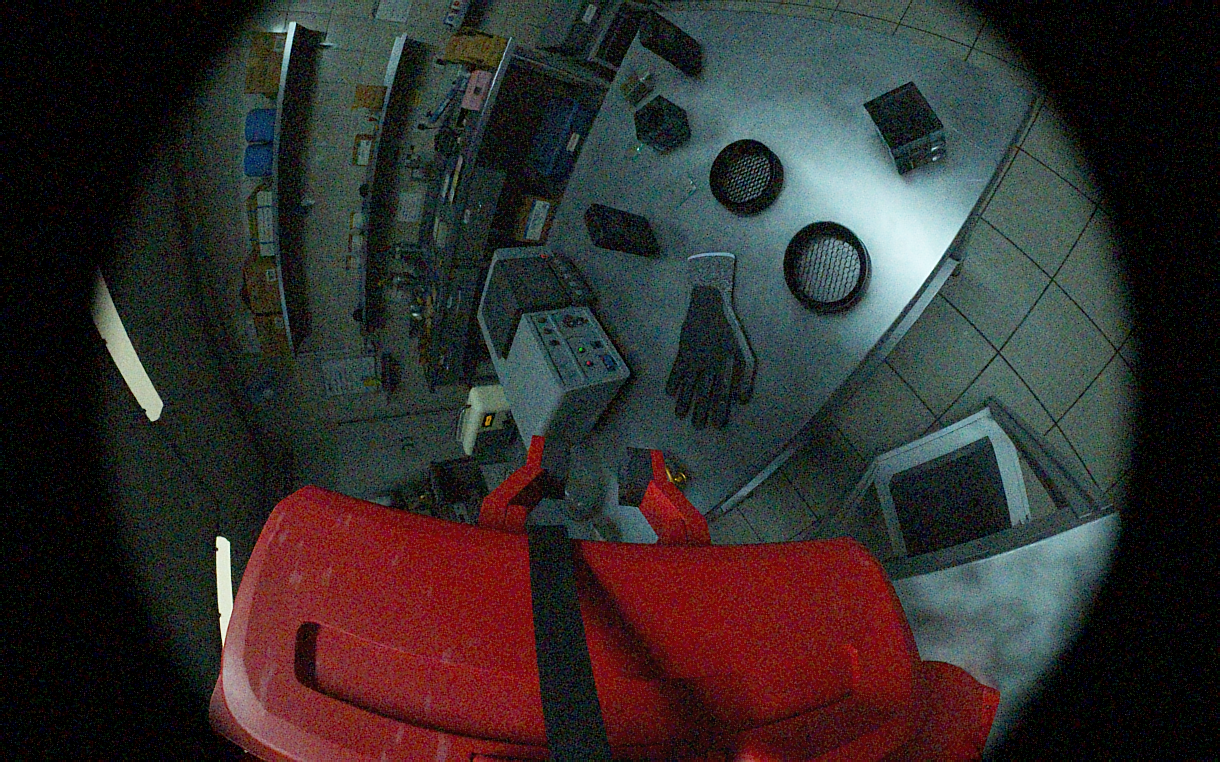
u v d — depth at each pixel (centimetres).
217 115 71.1
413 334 265.4
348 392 264.6
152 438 74.7
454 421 346.5
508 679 5.6
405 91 133.6
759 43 31.4
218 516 128.5
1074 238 36.3
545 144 192.4
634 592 7.7
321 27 76.5
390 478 270.9
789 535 127.2
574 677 5.2
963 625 19.0
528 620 6.7
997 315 62.0
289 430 247.3
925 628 22.4
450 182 157.9
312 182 139.0
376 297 224.2
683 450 53.0
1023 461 56.6
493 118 176.0
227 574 111.7
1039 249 46.7
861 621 7.3
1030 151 39.8
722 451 47.3
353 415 286.5
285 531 6.2
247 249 135.1
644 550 8.8
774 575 8.5
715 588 8.1
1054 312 46.2
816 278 33.1
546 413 55.9
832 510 63.1
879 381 96.9
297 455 268.5
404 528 7.6
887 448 95.5
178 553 76.3
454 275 183.9
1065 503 15.0
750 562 8.8
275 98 89.1
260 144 94.1
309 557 6.0
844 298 30.7
